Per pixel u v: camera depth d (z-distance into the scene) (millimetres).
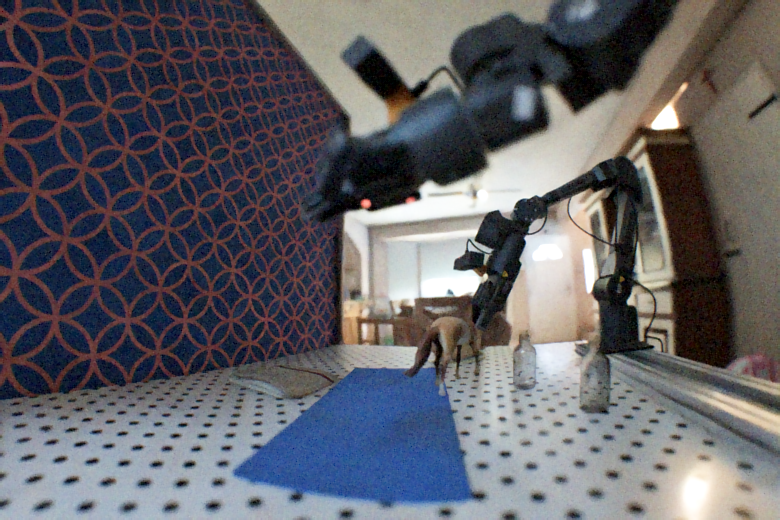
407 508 148
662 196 1396
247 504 134
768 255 814
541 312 4609
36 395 170
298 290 806
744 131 863
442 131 168
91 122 260
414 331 2604
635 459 156
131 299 336
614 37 104
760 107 722
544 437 233
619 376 363
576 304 4438
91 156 268
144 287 363
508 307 4977
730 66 830
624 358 384
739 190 982
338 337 995
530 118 160
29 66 158
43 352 191
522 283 4840
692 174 1335
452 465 201
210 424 246
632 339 461
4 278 156
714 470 106
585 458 180
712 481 98
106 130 287
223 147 547
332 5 1222
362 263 5491
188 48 415
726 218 1116
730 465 103
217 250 532
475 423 292
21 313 172
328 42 1494
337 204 259
